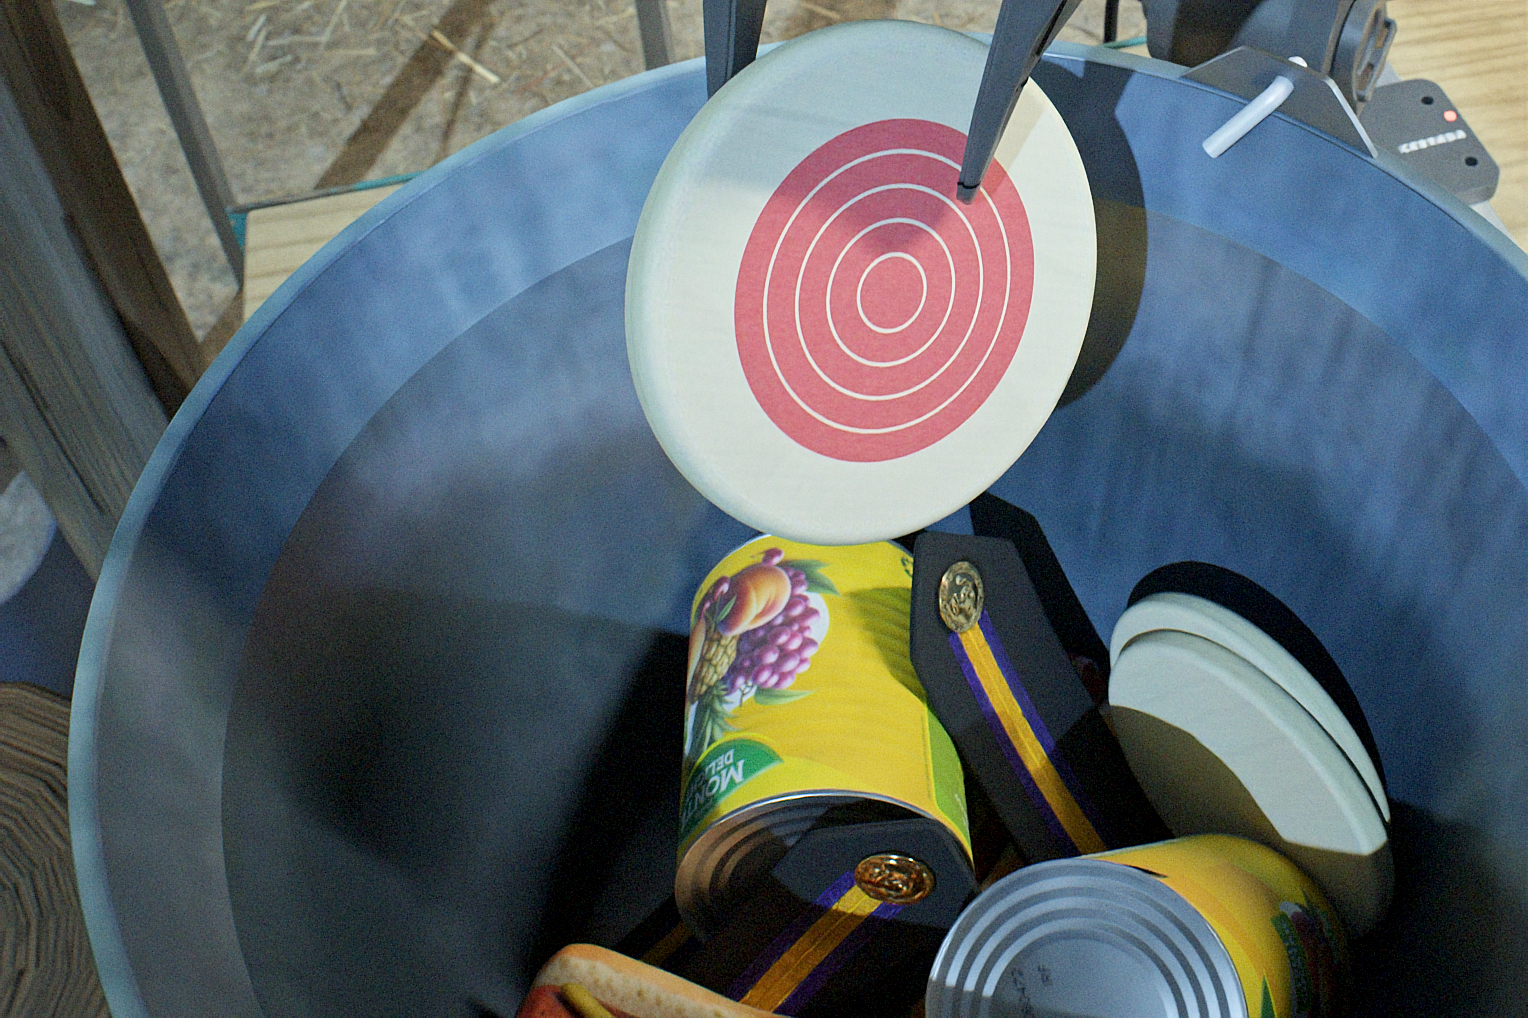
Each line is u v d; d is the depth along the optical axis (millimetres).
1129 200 454
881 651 450
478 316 414
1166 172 448
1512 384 393
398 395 397
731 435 308
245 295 675
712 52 310
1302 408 452
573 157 425
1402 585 436
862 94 320
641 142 434
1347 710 465
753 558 481
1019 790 457
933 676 443
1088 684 512
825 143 316
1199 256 453
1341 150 424
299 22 2028
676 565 493
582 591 468
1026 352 348
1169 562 507
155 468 333
